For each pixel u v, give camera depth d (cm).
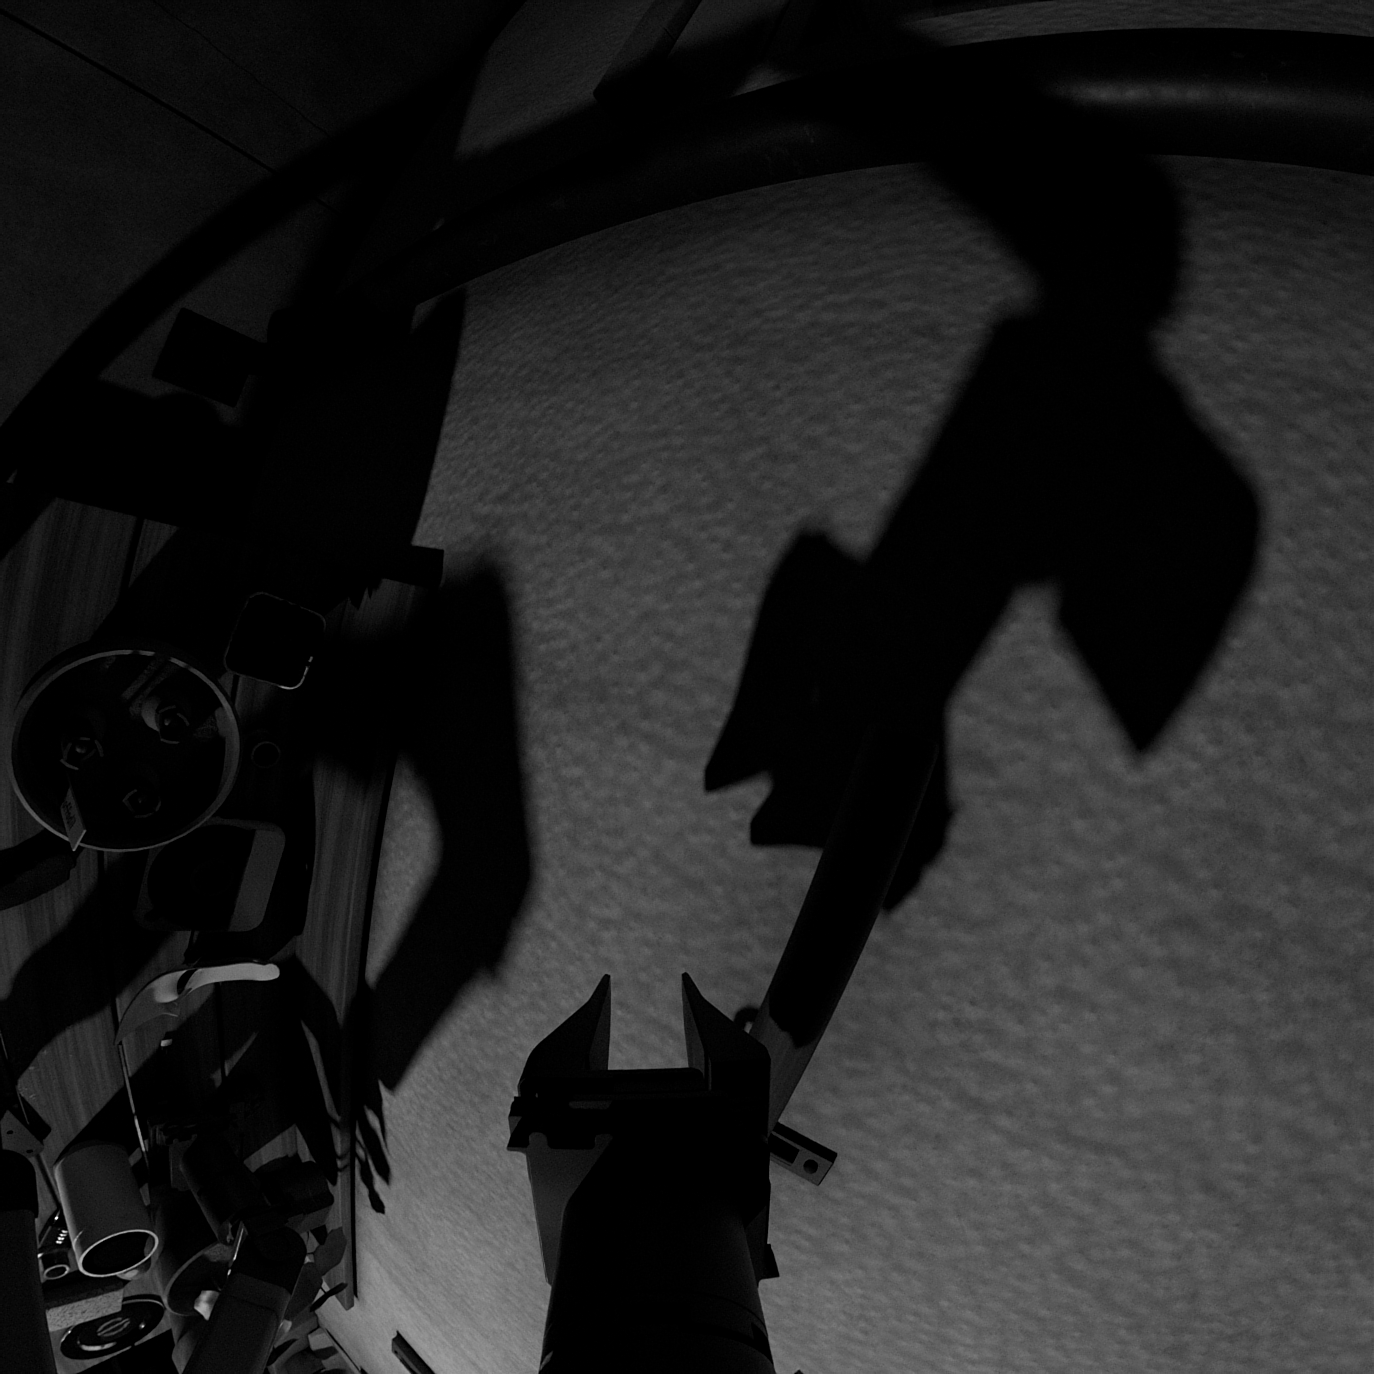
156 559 32.4
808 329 28.2
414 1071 41.8
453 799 40.3
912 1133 21.0
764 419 29.3
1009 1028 19.8
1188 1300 11.9
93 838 23.8
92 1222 23.2
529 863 35.4
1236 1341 9.8
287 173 71.2
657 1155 12.6
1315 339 14.0
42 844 28.1
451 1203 38.7
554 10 62.1
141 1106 35.5
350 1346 56.1
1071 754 20.1
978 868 21.6
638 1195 11.2
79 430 62.7
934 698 23.4
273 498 75.9
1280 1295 9.6
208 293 71.6
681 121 25.0
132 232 55.3
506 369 43.3
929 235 24.4
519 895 35.7
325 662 47.9
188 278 67.2
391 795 45.2
